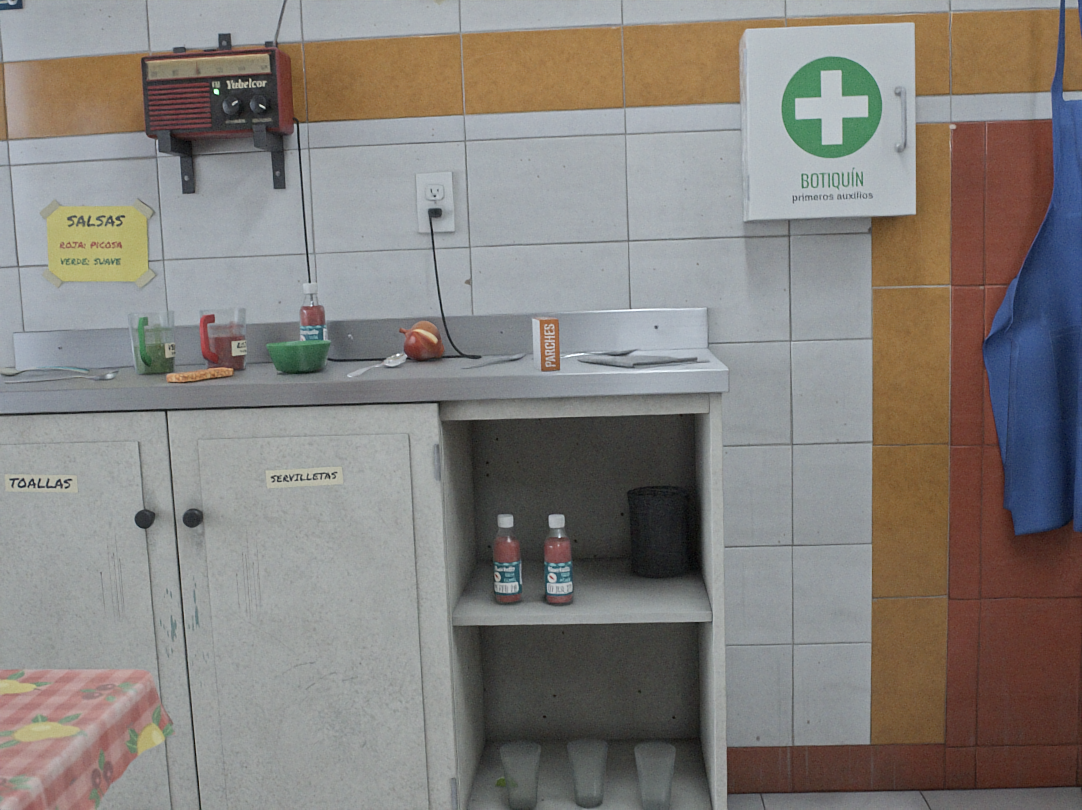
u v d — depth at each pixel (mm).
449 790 1997
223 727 2006
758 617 2341
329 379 1928
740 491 2310
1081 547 2280
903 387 2262
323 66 2253
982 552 2294
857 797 2349
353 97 2257
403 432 1919
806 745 2372
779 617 2339
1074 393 2224
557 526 2012
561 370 1932
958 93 2183
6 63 2292
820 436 2285
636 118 2228
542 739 2398
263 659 1984
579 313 2268
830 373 2268
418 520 1937
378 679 1976
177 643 1994
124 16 2265
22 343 2348
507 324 2280
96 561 1981
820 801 2339
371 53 2244
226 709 2001
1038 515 2237
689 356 2104
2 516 1982
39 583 1993
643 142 2233
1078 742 2335
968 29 2166
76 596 1992
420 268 2293
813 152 2095
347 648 1972
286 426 1931
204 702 2005
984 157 2197
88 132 2299
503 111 2243
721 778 1983
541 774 2234
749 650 2351
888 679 2340
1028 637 2311
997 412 2254
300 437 1929
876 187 2096
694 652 2353
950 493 2284
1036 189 2197
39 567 1989
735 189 2234
